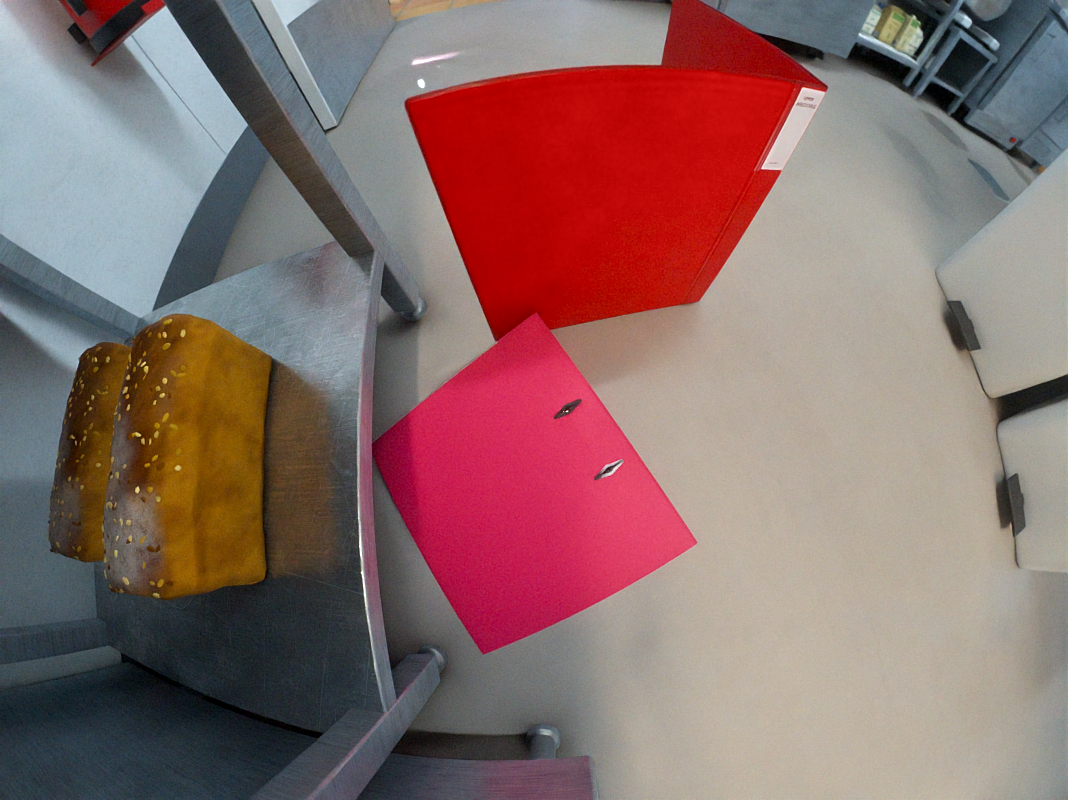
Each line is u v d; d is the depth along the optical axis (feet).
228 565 0.647
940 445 1.282
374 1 2.614
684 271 1.308
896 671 0.940
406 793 0.547
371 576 0.823
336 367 0.982
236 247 1.963
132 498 0.463
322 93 2.025
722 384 1.467
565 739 1.030
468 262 1.014
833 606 1.115
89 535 0.491
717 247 1.176
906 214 1.834
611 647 1.157
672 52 1.038
